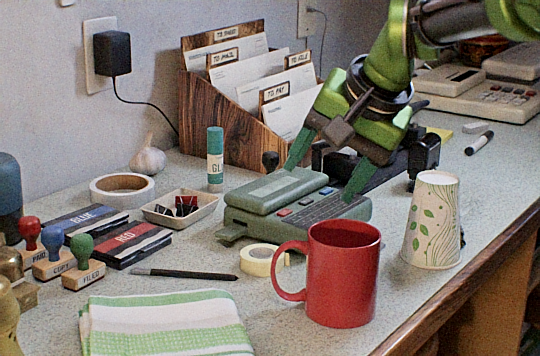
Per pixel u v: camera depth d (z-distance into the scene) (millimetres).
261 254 1036
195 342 831
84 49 1252
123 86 1343
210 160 1240
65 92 1243
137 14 1332
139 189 1261
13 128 1177
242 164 1361
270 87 1327
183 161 1393
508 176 1353
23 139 1197
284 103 1361
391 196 1260
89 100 1288
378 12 2019
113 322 856
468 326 1870
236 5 1543
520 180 1337
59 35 1209
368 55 792
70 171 1288
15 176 1042
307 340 868
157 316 877
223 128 1361
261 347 854
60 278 989
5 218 1087
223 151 1376
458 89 1682
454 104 1682
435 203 1007
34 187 1235
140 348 818
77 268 970
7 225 1069
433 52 739
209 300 896
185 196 1189
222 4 1508
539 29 537
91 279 970
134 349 816
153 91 1406
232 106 1337
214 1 1487
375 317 916
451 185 1003
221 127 1363
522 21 556
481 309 1838
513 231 1145
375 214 1192
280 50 1519
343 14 1880
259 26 1543
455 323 1888
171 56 1424
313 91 1434
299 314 919
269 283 987
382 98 792
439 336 1924
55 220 1104
